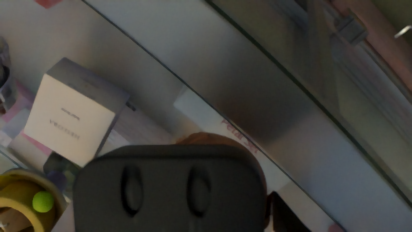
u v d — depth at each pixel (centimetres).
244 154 11.3
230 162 10.1
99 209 11.2
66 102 26.5
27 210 32.7
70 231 26.3
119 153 11.2
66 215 27.5
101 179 10.9
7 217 34.6
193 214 10.6
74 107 26.6
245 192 10.2
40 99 27.0
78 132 27.7
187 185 10.5
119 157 10.7
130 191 11.1
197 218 10.7
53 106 27.0
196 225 10.7
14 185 34.2
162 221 10.9
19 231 36.1
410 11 89.4
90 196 11.1
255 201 10.2
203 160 10.2
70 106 26.6
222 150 11.3
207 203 10.7
